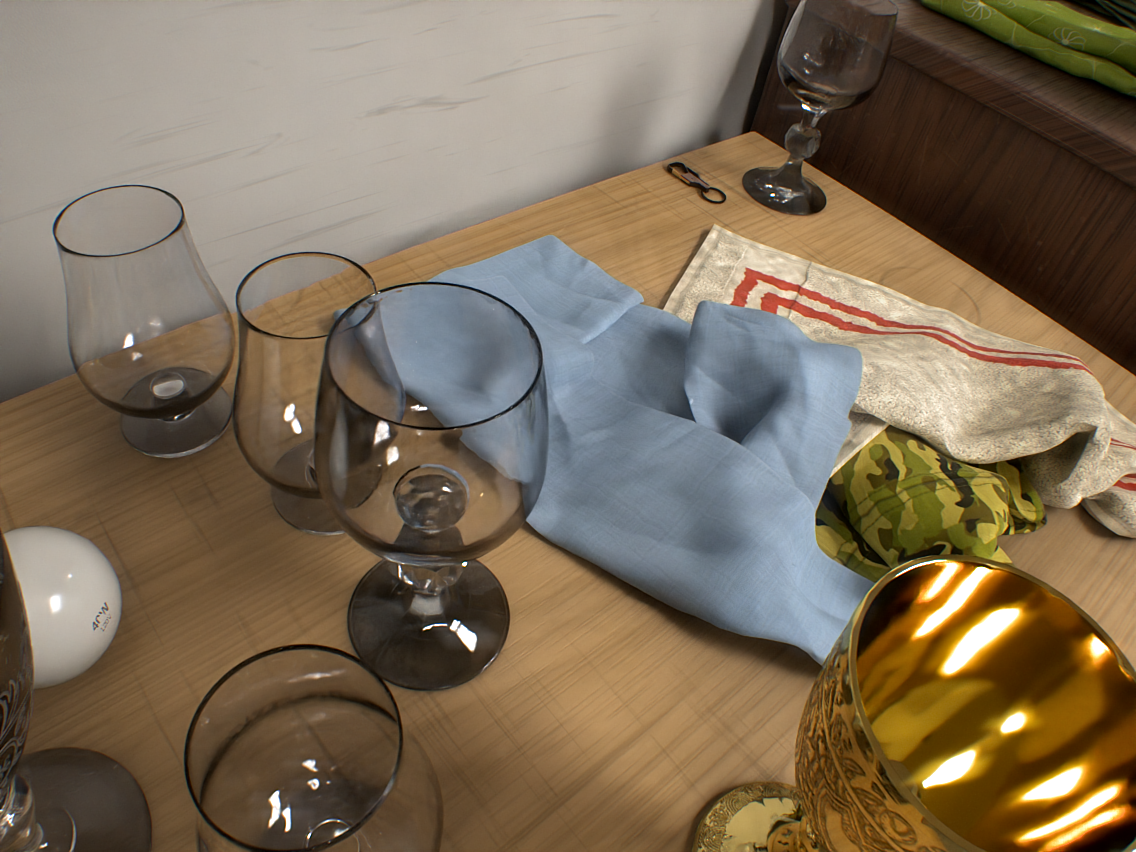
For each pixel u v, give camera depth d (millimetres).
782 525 348
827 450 379
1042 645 196
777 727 316
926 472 371
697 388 407
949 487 361
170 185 421
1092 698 185
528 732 302
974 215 611
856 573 368
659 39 604
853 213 602
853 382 392
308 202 490
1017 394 437
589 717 310
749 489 362
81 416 374
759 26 675
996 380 450
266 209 473
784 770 304
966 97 576
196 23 374
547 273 495
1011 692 206
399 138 505
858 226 589
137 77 372
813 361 387
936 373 430
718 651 336
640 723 311
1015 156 567
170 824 261
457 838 273
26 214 377
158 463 363
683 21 608
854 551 377
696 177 596
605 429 402
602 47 570
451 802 281
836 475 388
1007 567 191
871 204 616
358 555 345
